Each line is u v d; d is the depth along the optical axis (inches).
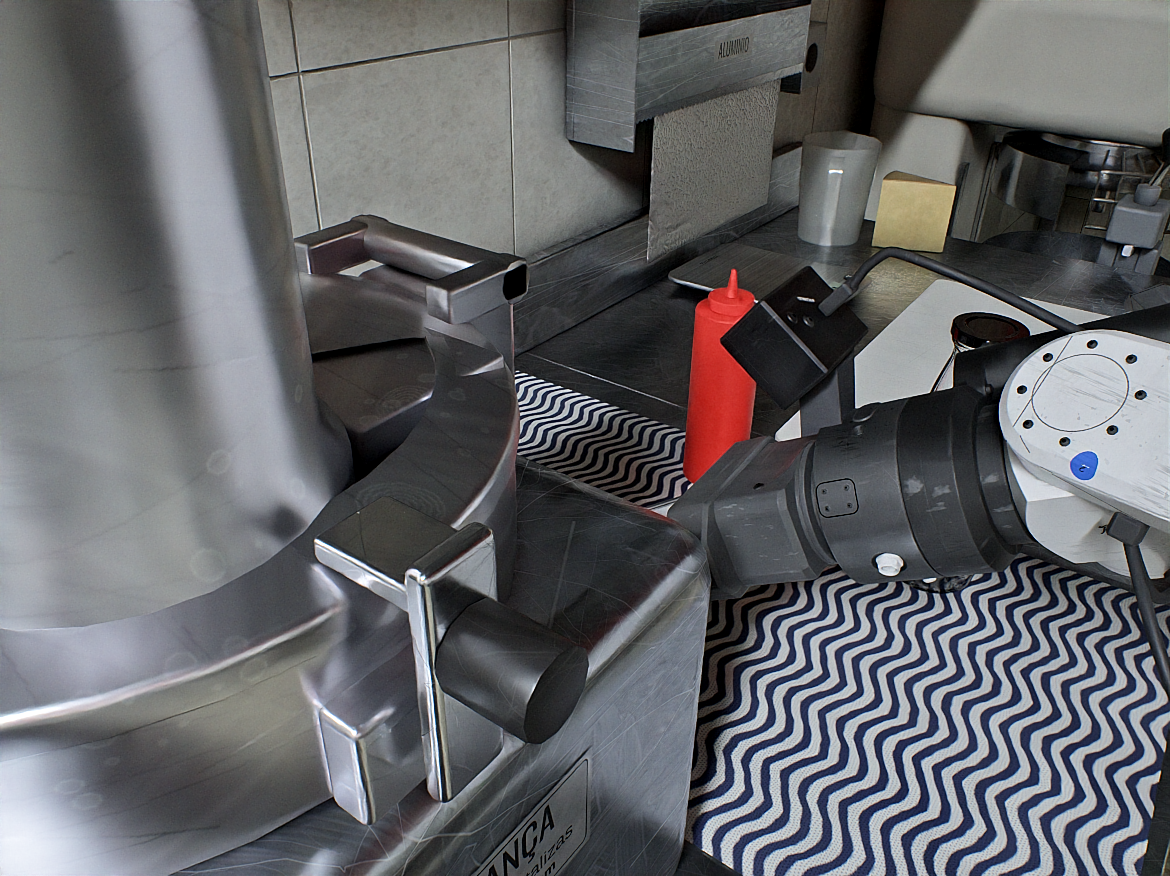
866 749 22.66
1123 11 52.07
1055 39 54.37
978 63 57.26
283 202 8.61
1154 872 20.04
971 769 22.20
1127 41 52.38
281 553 8.77
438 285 13.47
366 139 31.67
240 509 8.58
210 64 7.12
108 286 7.01
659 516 15.21
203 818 8.66
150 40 6.61
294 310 8.90
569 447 34.39
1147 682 24.75
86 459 7.51
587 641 12.80
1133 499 13.47
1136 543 14.03
